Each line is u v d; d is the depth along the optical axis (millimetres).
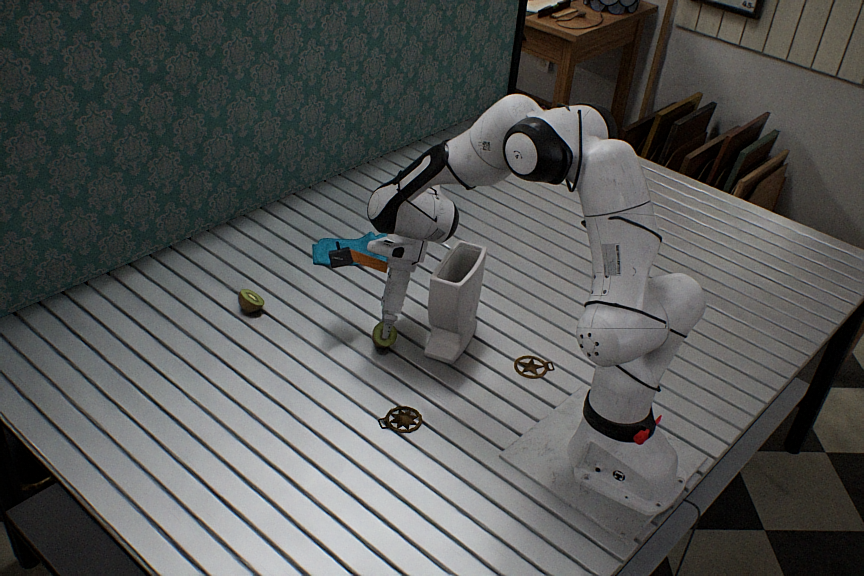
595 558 1476
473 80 2756
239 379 1767
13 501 2064
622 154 1363
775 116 3534
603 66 3984
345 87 2338
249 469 1578
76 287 1971
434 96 2644
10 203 1765
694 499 2225
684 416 1774
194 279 2027
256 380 1768
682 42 3676
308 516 1503
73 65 1732
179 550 1443
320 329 1913
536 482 1599
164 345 1847
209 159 2100
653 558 2068
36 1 1620
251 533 1467
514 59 2859
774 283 2188
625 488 1574
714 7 3477
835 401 2928
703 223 2402
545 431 1697
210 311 1936
